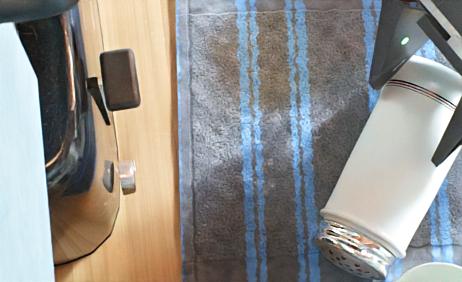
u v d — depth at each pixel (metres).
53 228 0.815
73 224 0.825
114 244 0.932
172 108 0.959
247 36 0.969
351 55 0.967
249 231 0.931
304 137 0.949
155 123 0.956
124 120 0.957
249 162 0.945
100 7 0.980
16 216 0.397
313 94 0.958
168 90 0.963
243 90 0.958
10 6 0.357
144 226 0.936
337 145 0.948
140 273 0.927
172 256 0.930
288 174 0.942
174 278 0.926
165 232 0.935
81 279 0.926
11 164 0.399
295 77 0.961
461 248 0.929
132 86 0.789
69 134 0.757
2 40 0.412
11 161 0.400
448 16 0.800
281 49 0.967
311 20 0.973
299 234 0.930
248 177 0.942
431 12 0.807
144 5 0.980
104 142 0.832
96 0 0.958
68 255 0.894
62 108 0.761
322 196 0.938
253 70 0.962
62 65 0.768
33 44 0.771
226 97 0.957
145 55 0.970
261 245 0.928
